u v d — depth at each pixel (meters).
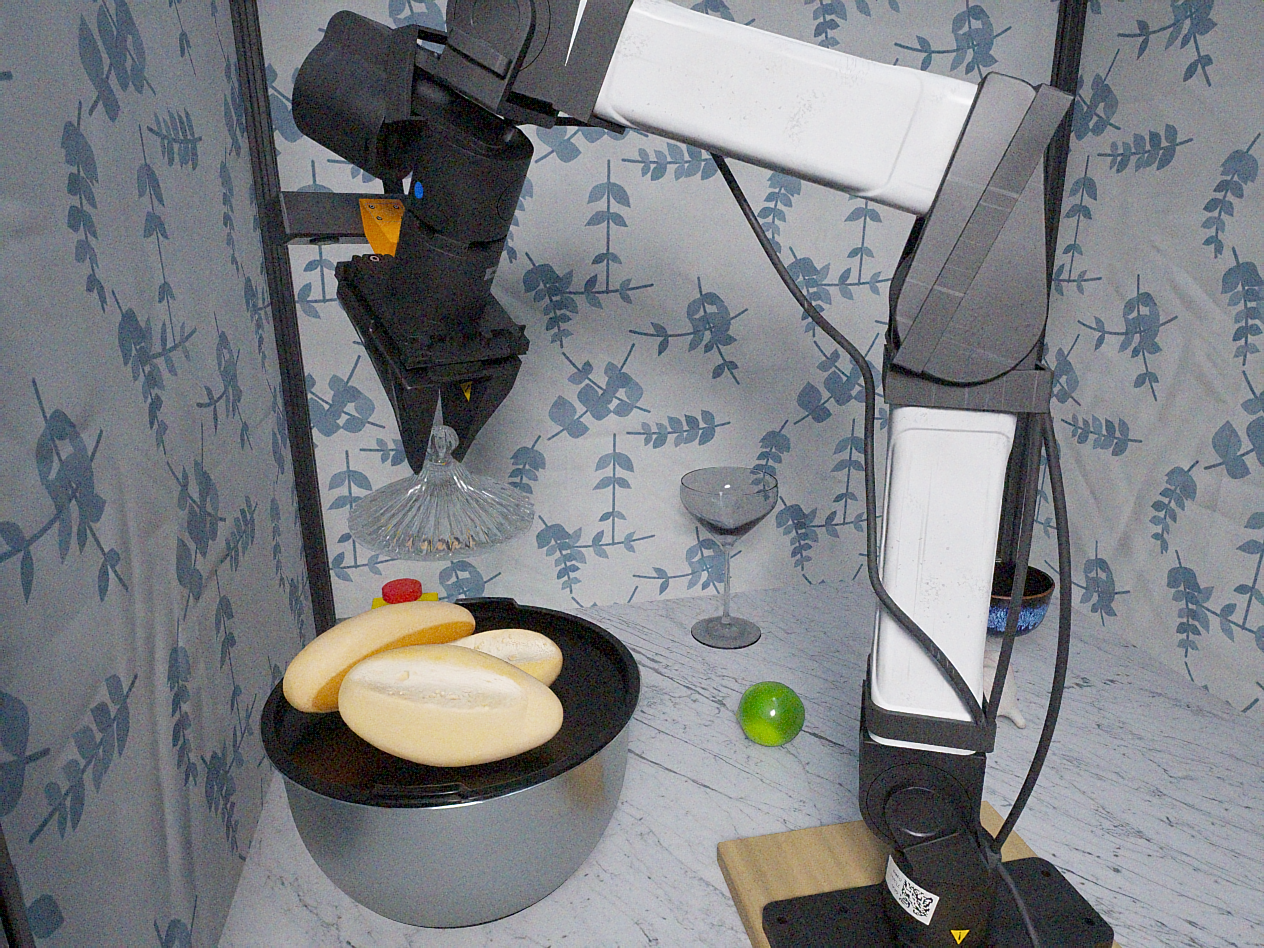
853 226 0.925
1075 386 0.945
